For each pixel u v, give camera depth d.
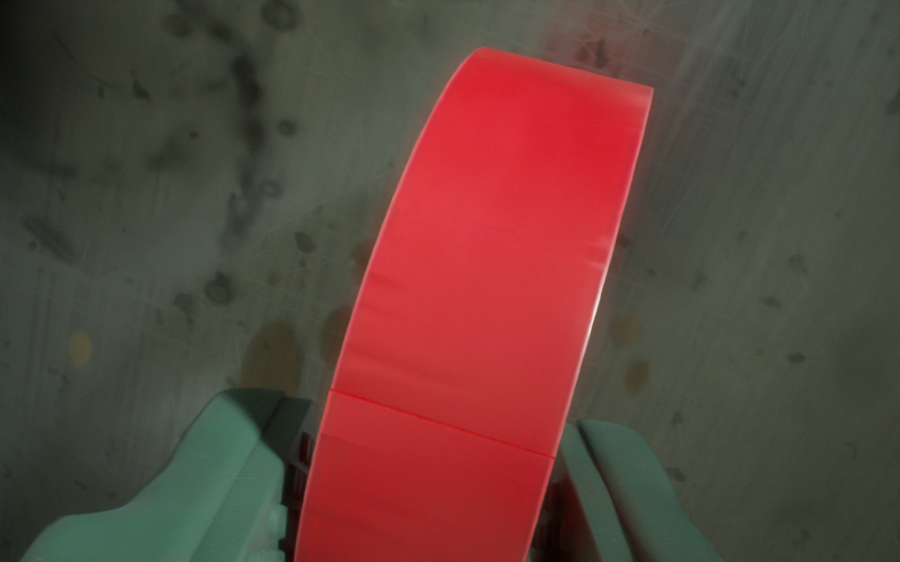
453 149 0.079
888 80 0.123
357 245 0.149
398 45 0.136
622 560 0.067
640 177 0.135
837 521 0.147
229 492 0.071
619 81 0.095
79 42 0.148
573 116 0.083
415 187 0.077
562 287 0.073
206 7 0.141
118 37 0.146
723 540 0.153
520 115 0.083
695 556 0.067
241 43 0.142
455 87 0.085
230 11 0.140
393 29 0.136
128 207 0.156
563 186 0.077
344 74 0.140
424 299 0.073
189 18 0.142
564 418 0.071
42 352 0.171
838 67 0.124
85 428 0.175
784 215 0.132
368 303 0.074
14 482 0.185
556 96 0.086
